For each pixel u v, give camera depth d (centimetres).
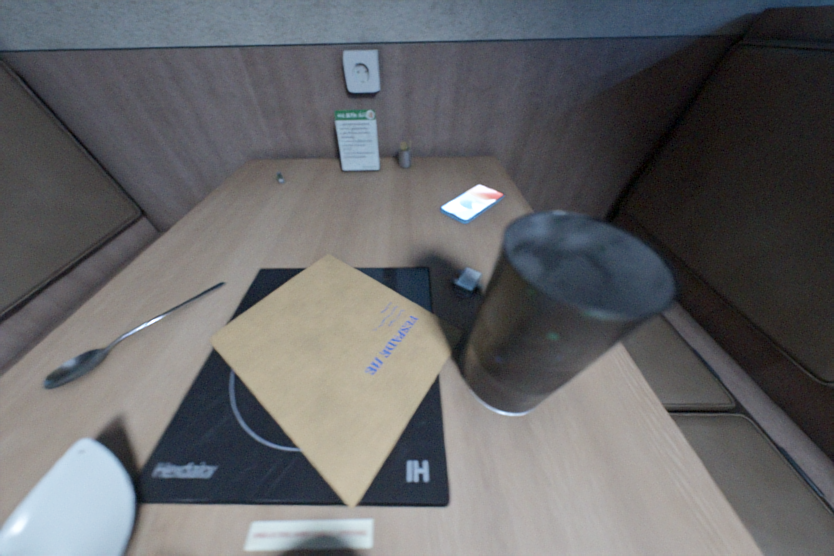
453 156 80.2
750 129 53.7
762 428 50.0
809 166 45.9
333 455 24.2
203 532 21.0
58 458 24.8
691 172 64.9
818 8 47.3
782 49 49.5
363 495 22.5
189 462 24.4
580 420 26.4
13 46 61.6
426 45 60.8
